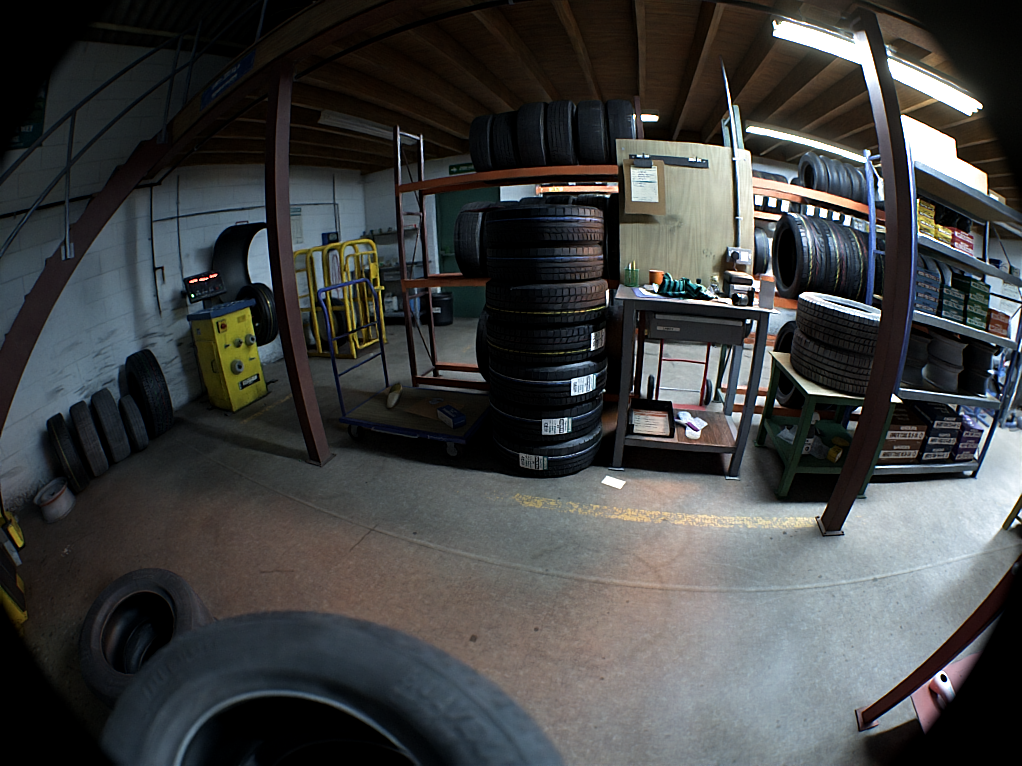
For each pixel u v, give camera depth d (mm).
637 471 1964
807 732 452
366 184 5359
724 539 1395
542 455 1920
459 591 1291
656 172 1777
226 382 2718
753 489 1674
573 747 673
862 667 549
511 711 341
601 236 1686
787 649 791
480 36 1781
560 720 770
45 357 1322
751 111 2509
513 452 1980
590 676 913
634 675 888
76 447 1664
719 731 603
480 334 2638
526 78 2572
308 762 424
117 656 474
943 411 1162
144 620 656
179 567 1169
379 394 2642
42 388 1299
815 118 1799
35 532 849
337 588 1265
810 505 1450
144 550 1185
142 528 1329
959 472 1126
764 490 1648
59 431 1223
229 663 332
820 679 610
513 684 909
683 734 636
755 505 1557
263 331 3108
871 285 1479
